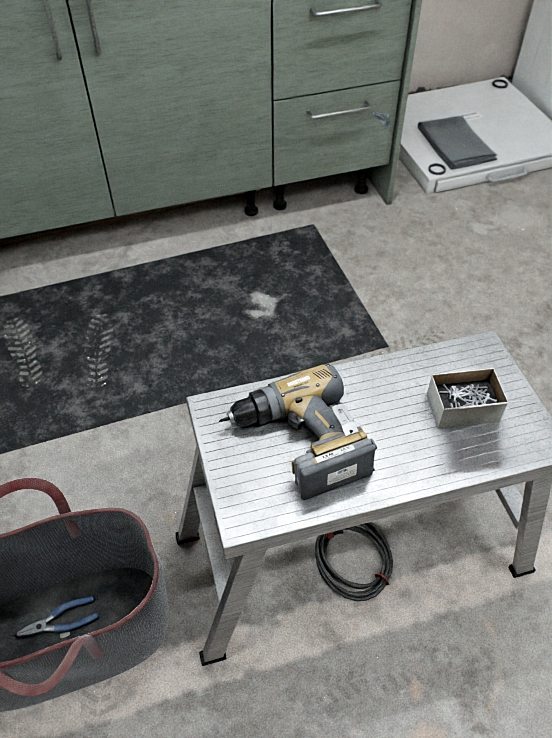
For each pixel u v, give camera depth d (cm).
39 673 124.3
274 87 194.1
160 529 161.0
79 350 195.9
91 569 152.8
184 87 186.2
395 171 227.4
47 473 170.7
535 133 253.8
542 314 204.2
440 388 119.8
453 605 149.3
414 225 230.5
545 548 157.5
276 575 153.7
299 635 145.4
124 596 150.4
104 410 182.5
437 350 129.1
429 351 128.9
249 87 191.9
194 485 141.3
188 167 204.9
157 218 233.6
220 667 141.4
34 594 150.8
